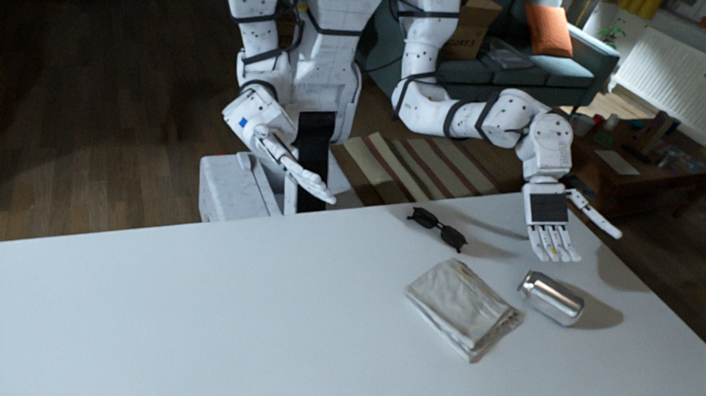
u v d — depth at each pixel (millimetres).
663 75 3906
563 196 854
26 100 2156
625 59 4290
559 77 3126
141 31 3011
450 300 811
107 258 721
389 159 2427
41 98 2196
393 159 2418
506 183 2631
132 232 773
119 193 1838
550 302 820
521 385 724
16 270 667
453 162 2659
